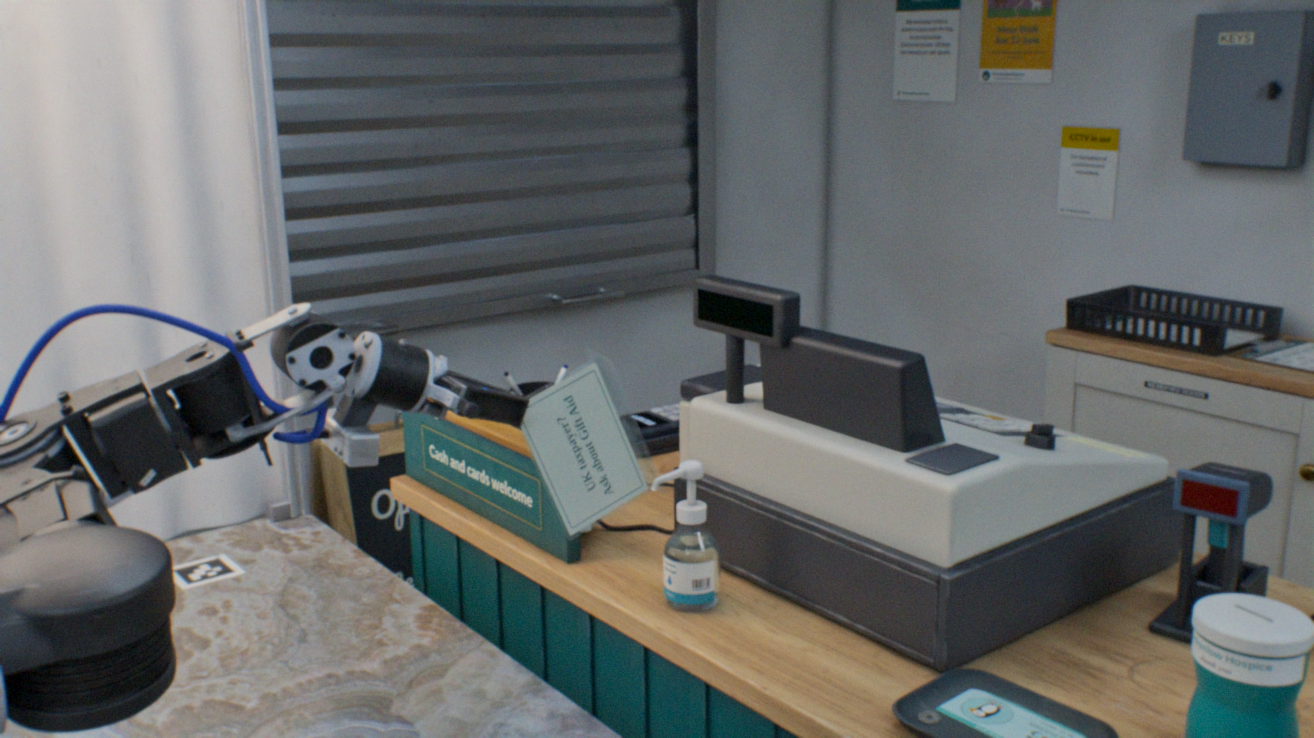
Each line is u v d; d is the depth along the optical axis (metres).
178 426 0.957
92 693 0.740
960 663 1.207
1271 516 2.381
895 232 3.435
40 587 0.724
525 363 3.066
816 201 3.590
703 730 1.292
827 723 1.122
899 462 1.229
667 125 3.129
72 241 1.698
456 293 2.822
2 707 0.709
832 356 1.298
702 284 1.427
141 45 1.697
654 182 3.131
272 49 2.493
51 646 0.718
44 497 0.848
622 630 1.356
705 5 3.095
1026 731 1.098
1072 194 2.984
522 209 2.899
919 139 3.317
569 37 2.914
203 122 1.769
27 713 0.738
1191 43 2.702
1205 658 1.017
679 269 3.219
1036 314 3.121
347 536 2.388
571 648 1.487
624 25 3.001
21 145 1.638
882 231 3.471
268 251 1.812
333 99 2.577
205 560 1.764
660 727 1.365
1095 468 1.312
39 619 0.712
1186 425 2.485
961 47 3.166
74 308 1.720
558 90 2.912
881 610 1.245
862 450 1.265
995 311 3.216
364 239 2.667
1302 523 2.329
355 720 1.344
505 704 1.372
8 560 0.749
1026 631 1.270
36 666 0.714
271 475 1.935
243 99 1.788
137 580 0.743
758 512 1.369
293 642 1.520
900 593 1.221
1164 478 1.407
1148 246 2.856
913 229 3.383
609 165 3.030
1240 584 1.260
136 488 0.952
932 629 1.196
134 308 0.925
